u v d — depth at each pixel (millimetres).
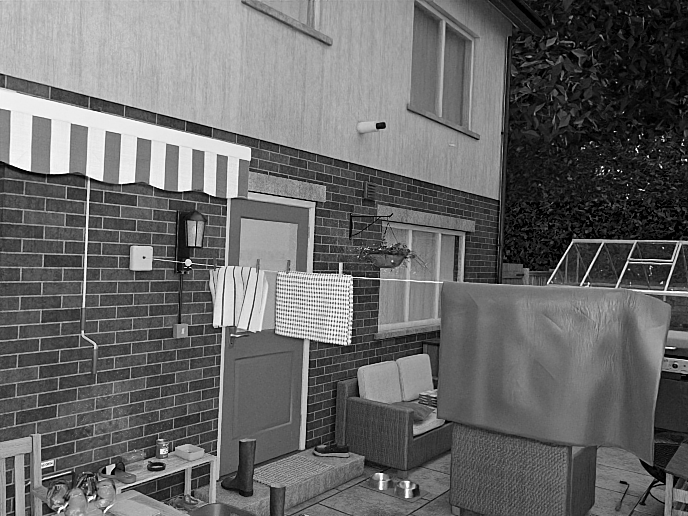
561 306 2133
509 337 2244
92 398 3479
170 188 2206
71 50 3294
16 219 3105
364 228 5608
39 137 1820
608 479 5068
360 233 5559
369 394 5287
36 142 1813
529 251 12162
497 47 7857
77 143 1918
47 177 3225
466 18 7110
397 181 6039
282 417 4852
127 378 3659
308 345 5049
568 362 2106
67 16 3269
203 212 4081
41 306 3224
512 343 2238
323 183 5100
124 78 3557
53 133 1854
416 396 5908
